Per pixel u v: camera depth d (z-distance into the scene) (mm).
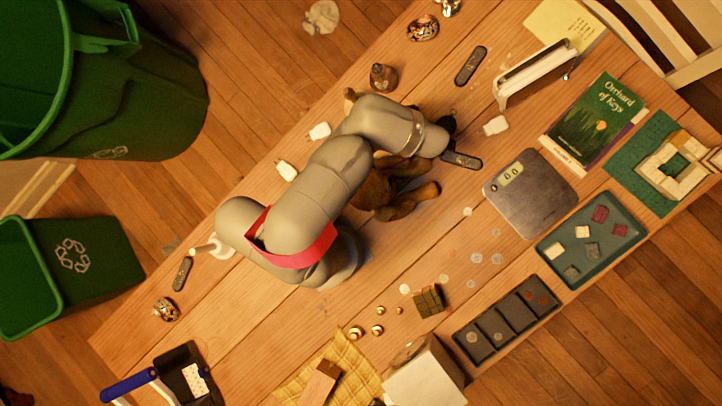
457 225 1052
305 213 569
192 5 1945
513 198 1008
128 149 1649
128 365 1237
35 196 2071
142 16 1992
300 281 656
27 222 1604
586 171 972
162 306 1161
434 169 1055
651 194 967
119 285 1866
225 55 1927
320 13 1812
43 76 1746
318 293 1124
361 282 1101
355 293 1106
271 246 583
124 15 1357
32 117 1681
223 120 1943
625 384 1689
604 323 1693
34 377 2194
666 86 955
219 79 1938
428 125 704
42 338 2175
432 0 1017
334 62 1839
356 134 682
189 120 1836
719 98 1586
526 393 1759
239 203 661
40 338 2177
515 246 1029
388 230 1083
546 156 1007
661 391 1667
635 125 970
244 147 1931
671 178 907
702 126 946
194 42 1951
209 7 1931
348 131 702
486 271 1044
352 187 621
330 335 1123
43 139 1259
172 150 1889
